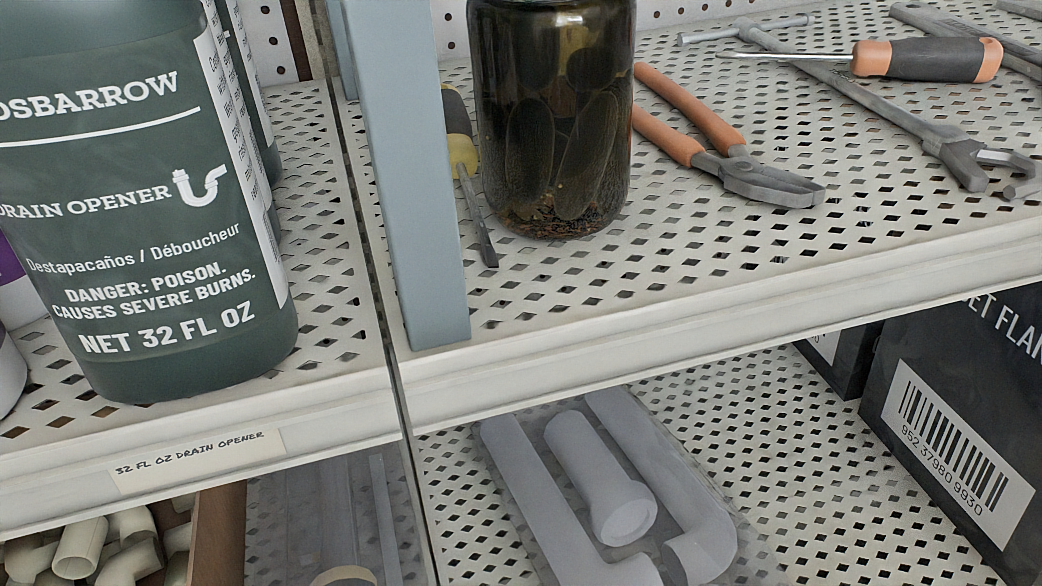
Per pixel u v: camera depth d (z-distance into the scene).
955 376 0.582
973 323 0.554
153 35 0.254
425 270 0.329
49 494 0.320
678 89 0.558
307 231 0.450
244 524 0.648
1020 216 0.421
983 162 0.472
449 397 0.354
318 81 0.652
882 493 0.647
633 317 0.358
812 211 0.437
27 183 0.266
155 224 0.285
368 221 0.456
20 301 0.378
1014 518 0.553
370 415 0.346
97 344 0.311
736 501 0.647
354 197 0.745
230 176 0.295
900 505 0.636
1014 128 0.507
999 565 0.578
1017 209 0.427
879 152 0.494
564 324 0.351
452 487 0.675
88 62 0.248
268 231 0.329
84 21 0.242
